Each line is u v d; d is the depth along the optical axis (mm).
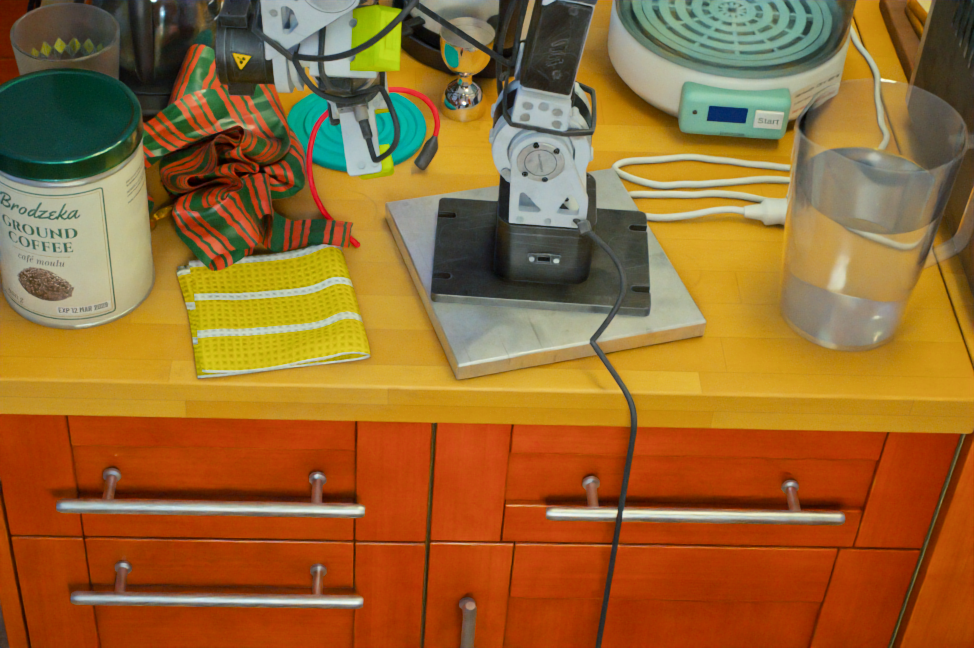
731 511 1453
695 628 1626
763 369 1414
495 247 1432
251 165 1469
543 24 1283
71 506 1419
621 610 1605
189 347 1394
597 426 1432
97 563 1529
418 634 1609
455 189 1566
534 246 1413
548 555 1539
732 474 1486
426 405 1389
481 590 1569
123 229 1365
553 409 1396
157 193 1537
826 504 1515
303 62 1308
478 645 1622
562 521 1510
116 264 1379
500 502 1491
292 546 1522
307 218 1523
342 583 1557
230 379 1370
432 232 1492
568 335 1405
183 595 1505
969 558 1538
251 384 1369
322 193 1551
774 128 1612
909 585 1598
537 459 1466
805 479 1493
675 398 1392
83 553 1520
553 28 1285
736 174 1607
